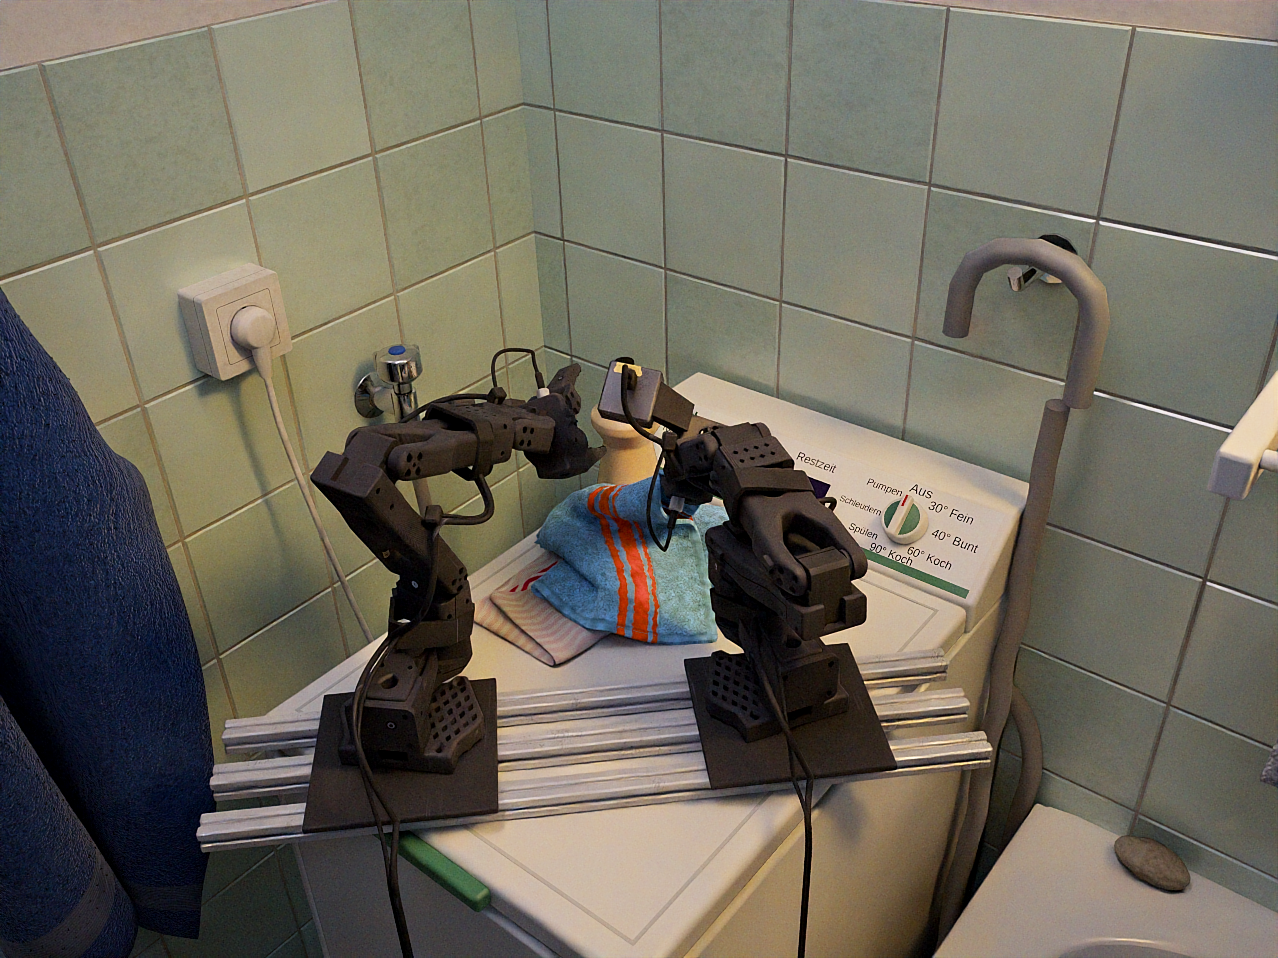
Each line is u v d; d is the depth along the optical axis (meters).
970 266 0.979
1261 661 1.026
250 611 1.228
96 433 0.899
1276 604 0.996
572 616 1.012
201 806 1.019
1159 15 0.856
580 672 0.975
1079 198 0.949
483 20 1.216
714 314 1.256
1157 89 0.874
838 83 1.041
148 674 0.943
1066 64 0.909
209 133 1.017
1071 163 0.940
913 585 1.064
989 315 1.047
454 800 0.828
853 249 1.108
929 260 1.061
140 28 0.946
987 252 0.964
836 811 0.916
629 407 0.890
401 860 0.877
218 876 1.317
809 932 0.962
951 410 1.117
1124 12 0.870
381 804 0.793
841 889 0.992
